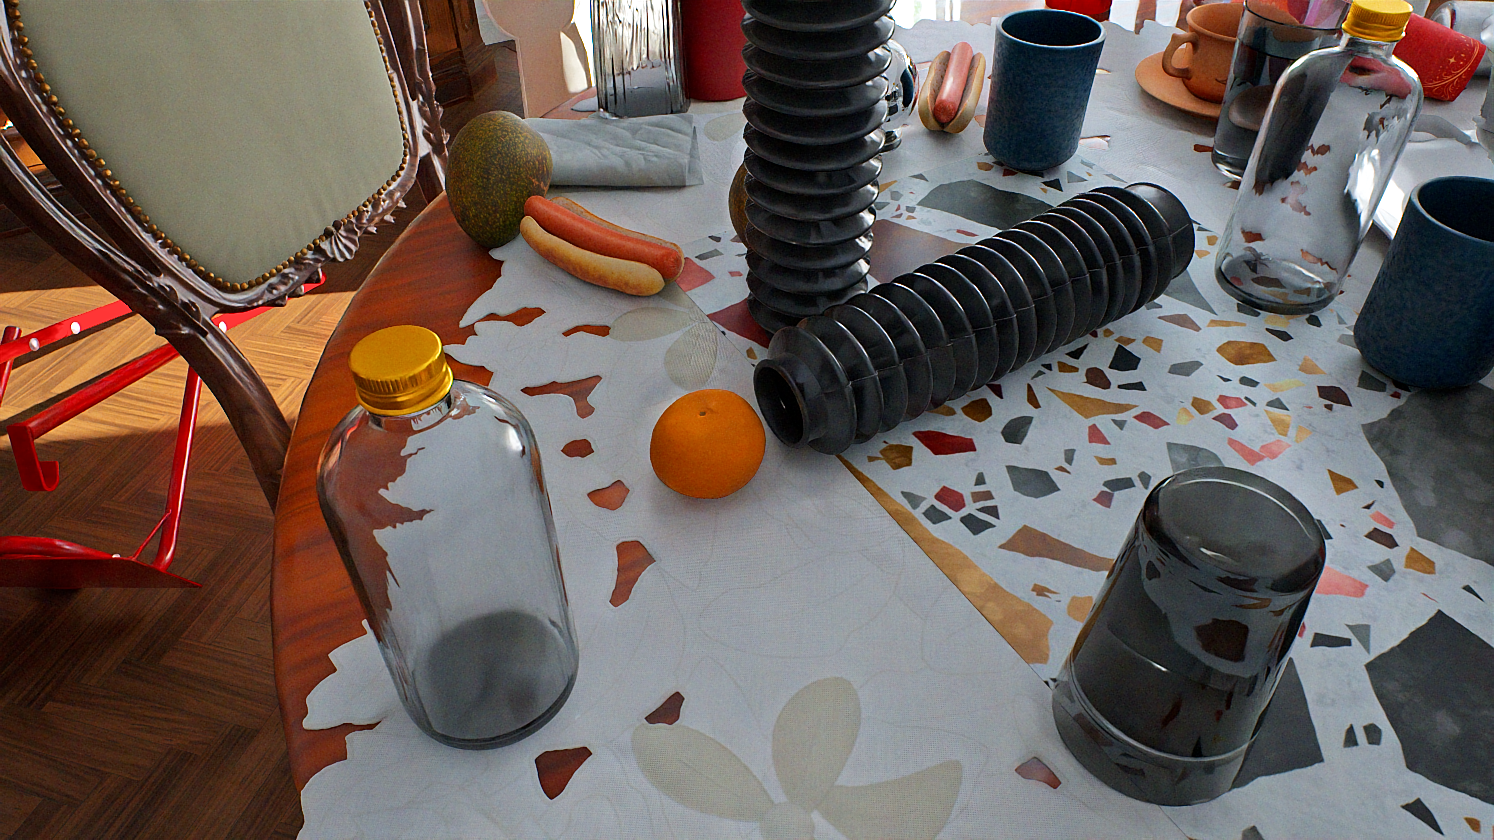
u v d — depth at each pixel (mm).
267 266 1016
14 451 1215
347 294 2062
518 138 695
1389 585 482
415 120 1197
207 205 948
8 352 1522
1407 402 582
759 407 547
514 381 606
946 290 538
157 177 905
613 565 497
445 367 334
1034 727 428
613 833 395
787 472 545
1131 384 597
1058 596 479
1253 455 550
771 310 608
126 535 1570
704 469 492
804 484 538
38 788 1254
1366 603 474
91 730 1314
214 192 953
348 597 485
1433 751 417
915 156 817
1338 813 397
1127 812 399
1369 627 464
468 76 2708
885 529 513
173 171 917
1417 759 414
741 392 596
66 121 838
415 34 1187
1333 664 449
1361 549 499
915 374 528
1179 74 859
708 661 455
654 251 645
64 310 2030
